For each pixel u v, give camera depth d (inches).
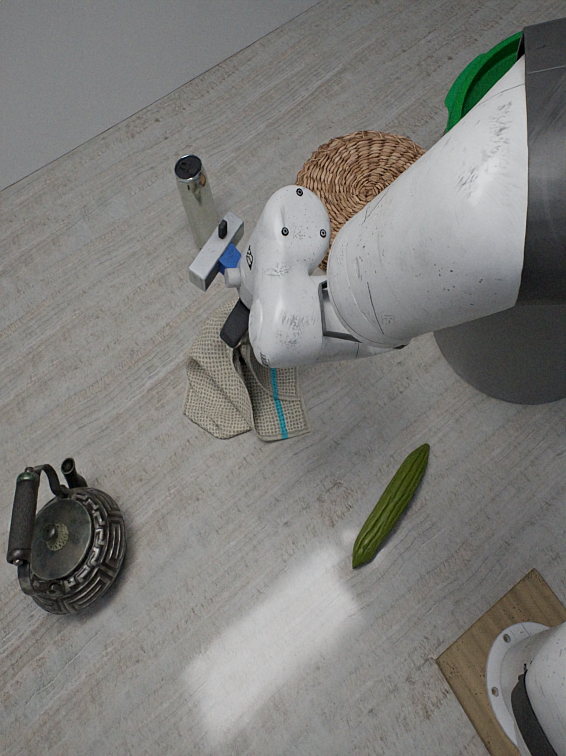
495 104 9.70
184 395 33.48
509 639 25.32
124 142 44.61
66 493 27.51
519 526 28.12
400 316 12.10
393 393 32.15
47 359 36.01
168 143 43.99
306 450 31.19
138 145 44.27
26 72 39.26
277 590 28.04
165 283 37.73
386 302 12.06
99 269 38.95
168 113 45.60
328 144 39.40
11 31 37.19
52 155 44.15
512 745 23.79
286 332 18.26
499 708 24.06
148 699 26.55
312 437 31.50
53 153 44.09
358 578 27.86
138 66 43.65
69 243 40.36
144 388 34.22
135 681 26.96
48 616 28.80
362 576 27.88
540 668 12.09
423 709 25.12
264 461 31.19
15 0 36.24
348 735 25.00
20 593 29.49
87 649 27.86
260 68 46.83
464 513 28.69
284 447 31.43
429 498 29.23
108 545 27.09
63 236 40.74
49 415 34.12
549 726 12.03
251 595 28.08
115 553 27.41
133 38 42.07
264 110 44.45
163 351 35.28
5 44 37.46
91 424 33.51
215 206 40.41
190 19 43.75
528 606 26.02
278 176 41.03
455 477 29.57
